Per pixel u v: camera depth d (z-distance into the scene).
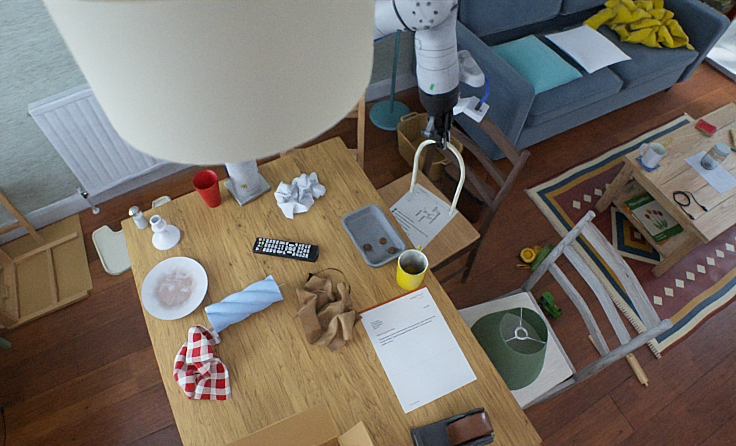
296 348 1.152
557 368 1.412
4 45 1.522
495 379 1.105
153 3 0.274
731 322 1.953
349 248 1.317
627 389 1.793
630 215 2.149
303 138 0.426
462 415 0.967
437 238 1.669
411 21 0.635
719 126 2.120
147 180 2.394
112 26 0.292
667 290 2.047
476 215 2.202
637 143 2.596
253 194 1.404
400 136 2.393
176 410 1.058
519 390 1.376
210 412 1.058
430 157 1.784
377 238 1.332
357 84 0.442
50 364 1.844
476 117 0.769
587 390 1.797
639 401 1.762
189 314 1.200
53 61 1.660
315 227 1.357
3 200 1.916
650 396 1.772
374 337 1.169
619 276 1.188
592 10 2.808
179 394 1.080
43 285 2.053
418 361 1.133
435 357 1.138
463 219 1.716
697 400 1.756
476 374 1.113
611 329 1.947
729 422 1.703
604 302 1.249
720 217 1.792
